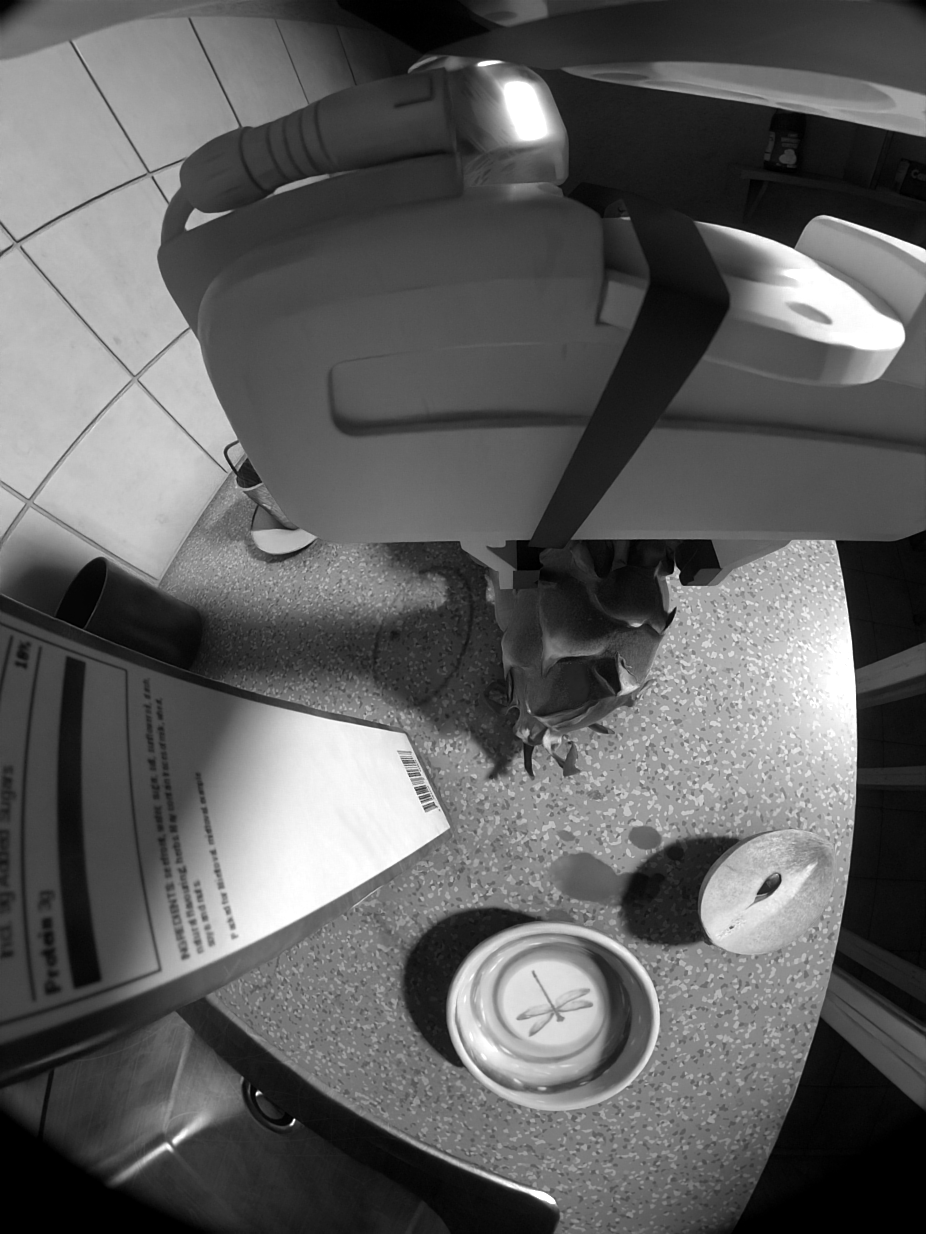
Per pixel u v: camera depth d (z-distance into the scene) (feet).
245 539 1.039
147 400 0.889
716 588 0.653
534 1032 0.330
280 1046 0.361
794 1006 0.265
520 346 0.165
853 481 0.199
